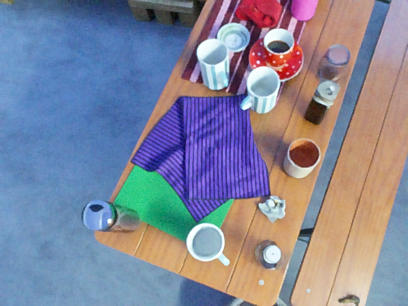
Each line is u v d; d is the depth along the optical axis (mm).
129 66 1682
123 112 1616
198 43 808
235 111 763
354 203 1017
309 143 675
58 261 1434
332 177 1038
